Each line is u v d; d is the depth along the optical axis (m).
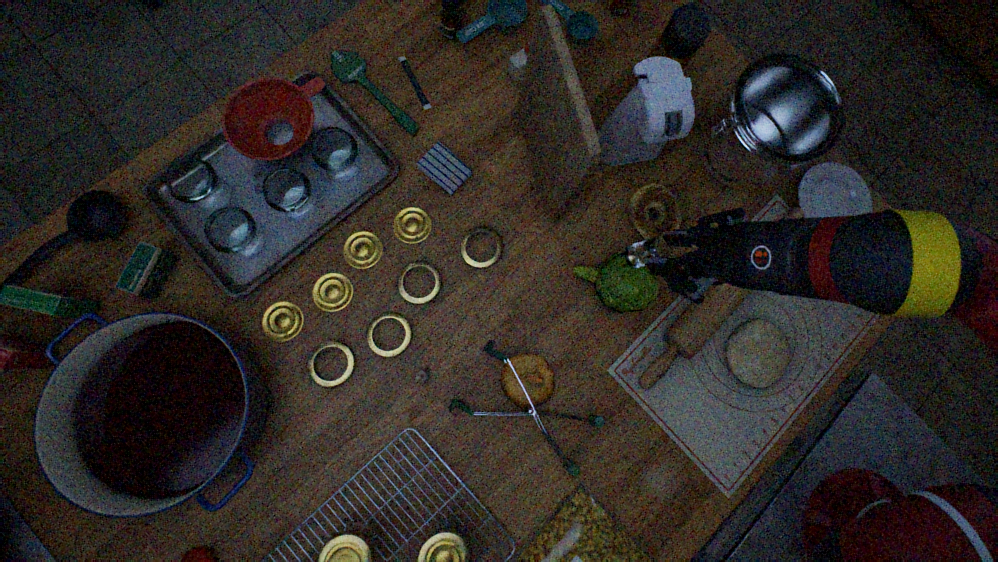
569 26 1.222
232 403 0.940
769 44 2.358
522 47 1.204
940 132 2.368
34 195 1.870
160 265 0.977
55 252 1.001
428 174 1.103
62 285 0.990
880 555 0.723
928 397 2.100
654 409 1.068
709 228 0.758
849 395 1.172
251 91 1.040
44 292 0.905
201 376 0.944
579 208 1.140
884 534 0.755
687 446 1.060
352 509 0.968
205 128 1.083
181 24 2.063
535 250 1.110
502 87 1.178
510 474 1.013
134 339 0.943
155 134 1.963
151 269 0.956
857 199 1.211
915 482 1.129
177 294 1.010
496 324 1.069
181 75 2.021
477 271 1.087
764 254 0.616
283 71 1.127
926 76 2.422
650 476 1.042
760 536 1.069
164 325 0.954
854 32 2.426
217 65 2.046
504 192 1.128
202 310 1.010
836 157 1.240
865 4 2.467
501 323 1.071
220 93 2.024
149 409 0.923
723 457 1.064
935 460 1.144
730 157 1.095
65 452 0.868
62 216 1.015
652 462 1.048
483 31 1.201
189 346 0.952
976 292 0.579
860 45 2.415
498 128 1.157
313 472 0.974
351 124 1.117
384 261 1.069
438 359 1.042
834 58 2.383
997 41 2.200
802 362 1.124
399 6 1.190
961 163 2.347
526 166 1.146
